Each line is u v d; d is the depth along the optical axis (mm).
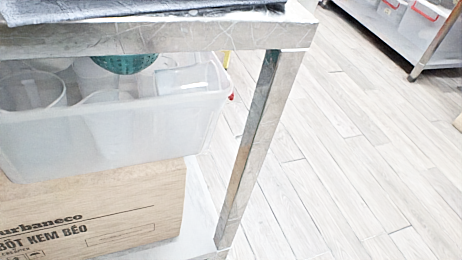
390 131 1615
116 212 629
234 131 1388
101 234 667
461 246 1173
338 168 1348
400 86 1988
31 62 523
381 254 1084
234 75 1702
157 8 312
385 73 2076
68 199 548
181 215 736
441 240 1175
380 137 1562
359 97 1792
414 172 1424
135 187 596
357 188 1286
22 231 561
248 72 1751
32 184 527
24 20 252
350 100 1750
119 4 304
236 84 1645
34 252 622
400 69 2168
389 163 1435
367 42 2390
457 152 1602
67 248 657
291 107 1594
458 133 1733
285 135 1434
